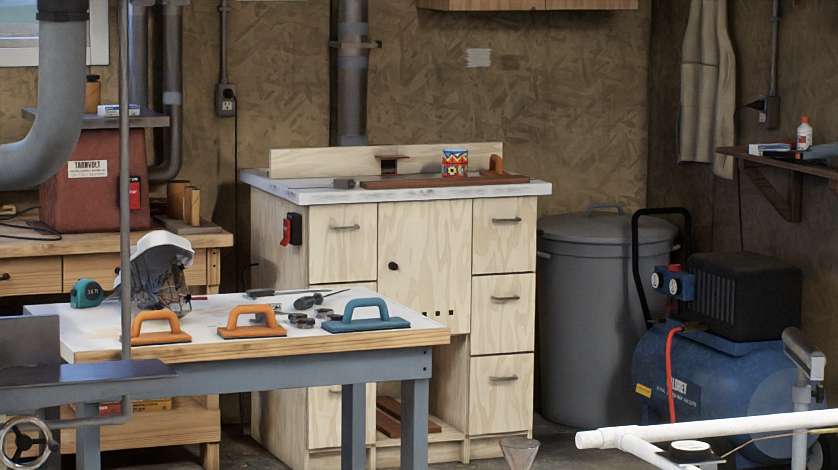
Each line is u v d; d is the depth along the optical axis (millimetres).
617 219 7207
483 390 6707
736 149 6599
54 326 4403
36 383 4239
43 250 6256
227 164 7078
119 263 6389
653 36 7572
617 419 7201
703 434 3388
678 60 7407
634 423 7231
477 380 6694
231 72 7037
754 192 6964
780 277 6372
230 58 7028
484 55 7365
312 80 7146
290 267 6573
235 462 6724
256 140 7103
